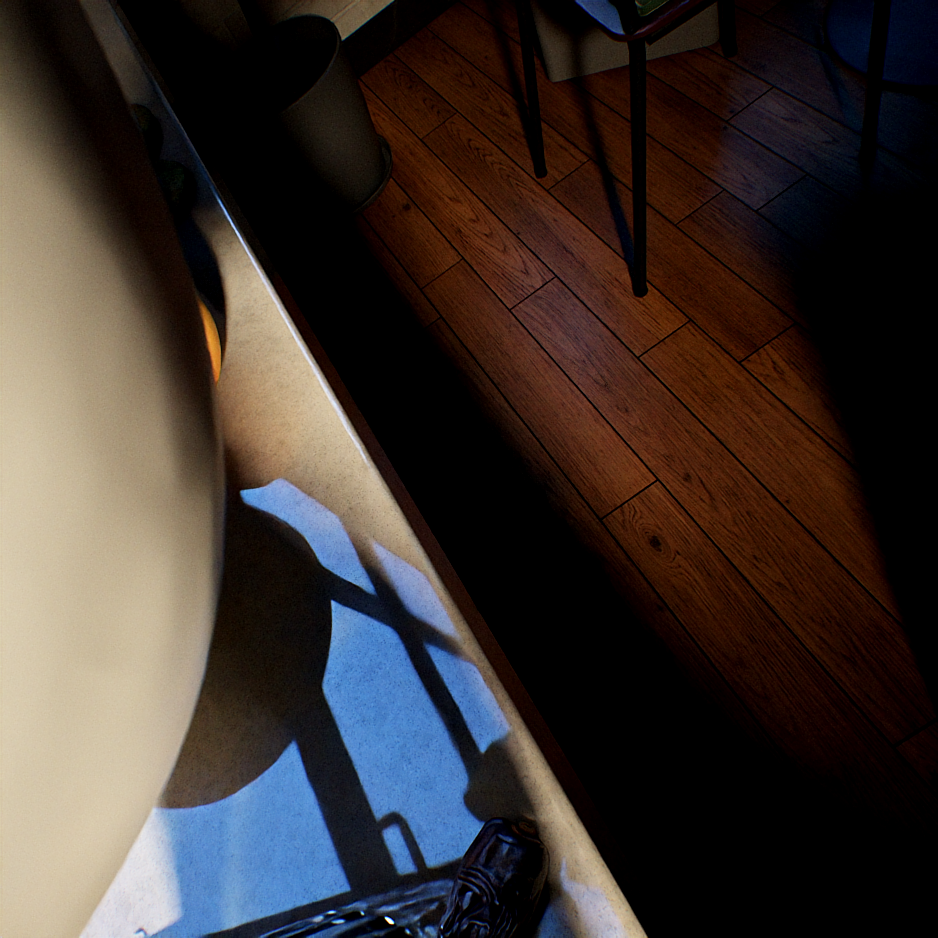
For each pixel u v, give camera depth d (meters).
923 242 1.046
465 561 1.110
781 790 0.829
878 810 0.787
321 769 0.212
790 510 0.957
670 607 0.964
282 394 0.286
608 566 1.021
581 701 0.956
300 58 1.419
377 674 0.219
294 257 1.589
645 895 0.194
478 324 1.303
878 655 0.849
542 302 1.268
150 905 0.215
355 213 1.552
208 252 0.347
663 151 1.311
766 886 0.796
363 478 0.252
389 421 1.286
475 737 0.199
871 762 0.808
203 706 0.238
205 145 1.745
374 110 1.712
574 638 0.996
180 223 0.368
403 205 1.523
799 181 1.171
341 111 1.367
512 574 1.071
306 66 1.399
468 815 0.191
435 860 0.189
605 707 0.941
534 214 1.366
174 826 0.223
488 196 1.435
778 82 1.276
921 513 0.895
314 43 1.429
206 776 0.226
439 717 0.205
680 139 1.307
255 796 0.217
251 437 0.282
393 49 1.780
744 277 1.134
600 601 1.004
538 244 1.330
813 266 1.096
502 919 0.162
